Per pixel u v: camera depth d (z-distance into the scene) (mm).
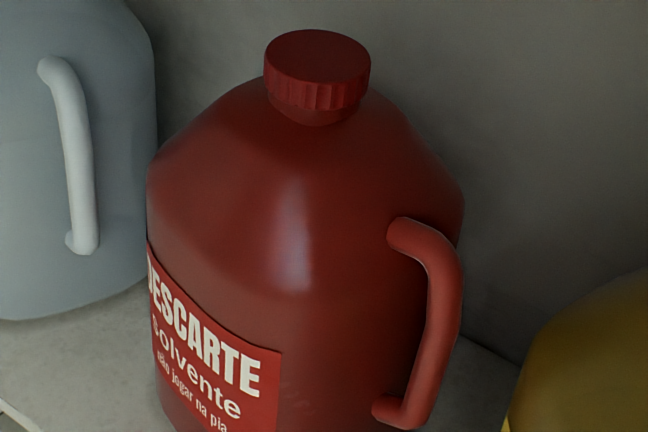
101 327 664
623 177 545
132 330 664
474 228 636
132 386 625
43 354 640
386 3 584
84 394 617
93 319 669
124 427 599
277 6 641
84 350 646
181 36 717
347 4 604
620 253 574
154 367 640
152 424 603
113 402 614
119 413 607
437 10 564
